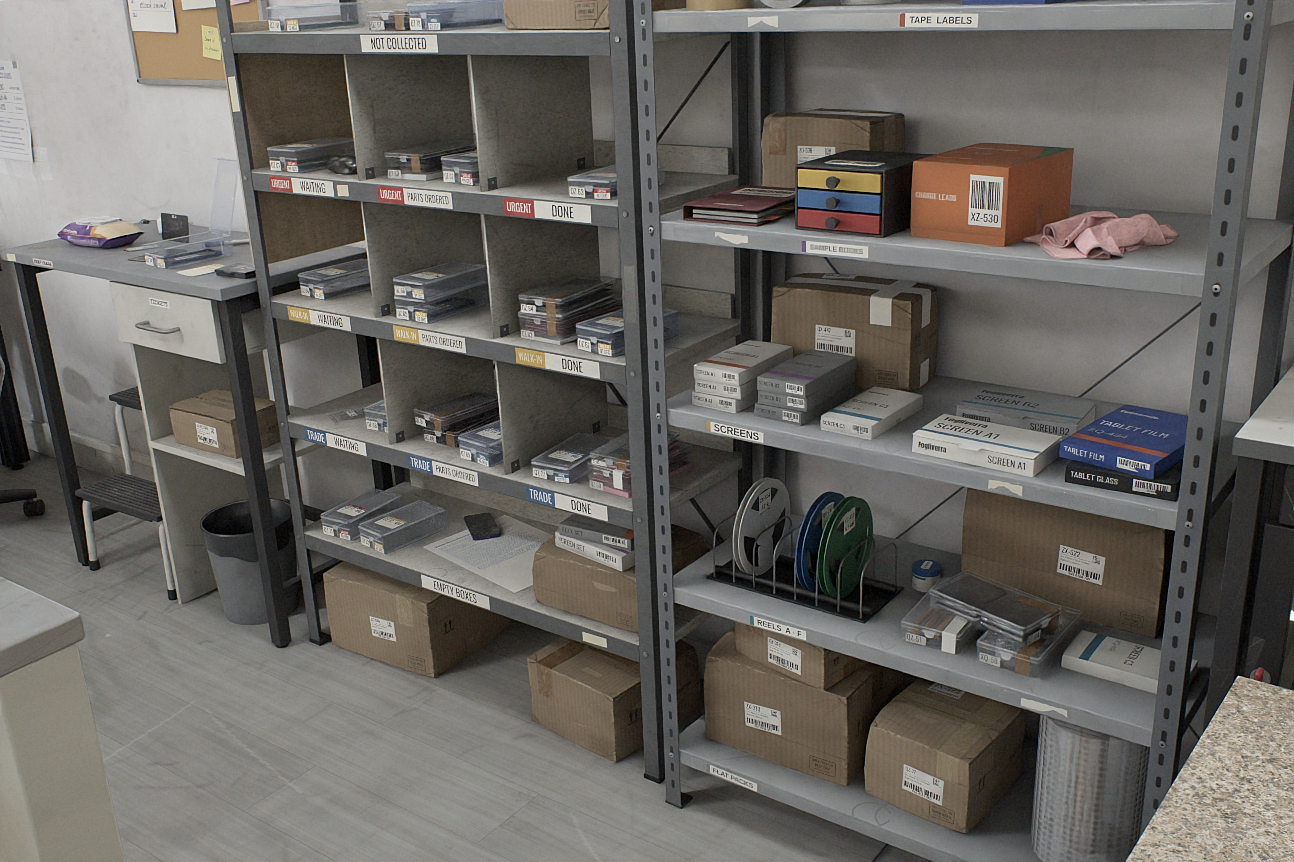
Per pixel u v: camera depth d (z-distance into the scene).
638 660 2.444
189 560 3.317
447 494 3.168
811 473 2.542
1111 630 2.076
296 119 2.808
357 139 2.495
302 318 2.741
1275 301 1.908
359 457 3.402
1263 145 1.879
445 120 2.675
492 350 2.424
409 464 2.676
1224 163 1.524
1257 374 1.954
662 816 2.419
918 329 2.156
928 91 2.158
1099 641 1.998
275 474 3.494
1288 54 1.824
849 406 2.064
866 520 2.228
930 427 1.940
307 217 2.879
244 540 3.099
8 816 0.491
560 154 2.487
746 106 2.340
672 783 2.432
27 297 3.292
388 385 2.676
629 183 2.110
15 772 0.473
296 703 2.849
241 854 2.364
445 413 2.672
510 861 2.315
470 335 2.461
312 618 3.073
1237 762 1.336
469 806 2.472
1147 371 2.081
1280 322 1.912
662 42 2.443
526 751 2.638
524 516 3.024
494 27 2.364
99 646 3.132
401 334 2.565
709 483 2.476
